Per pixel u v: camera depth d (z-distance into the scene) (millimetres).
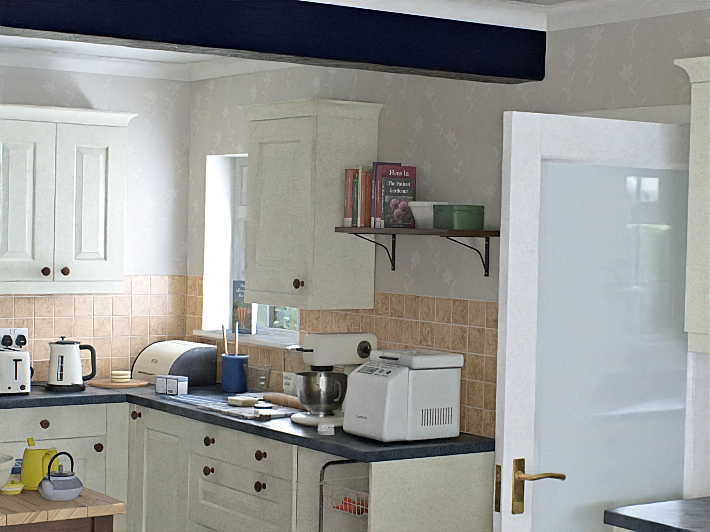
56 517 4222
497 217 5371
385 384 5146
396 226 5598
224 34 4421
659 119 4684
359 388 5270
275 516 5522
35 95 6836
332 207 5858
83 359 7013
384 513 5040
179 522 6138
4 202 6440
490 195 5404
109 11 4205
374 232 5571
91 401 6389
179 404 6140
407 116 5823
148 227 7194
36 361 6877
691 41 4606
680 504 4149
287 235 5939
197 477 6012
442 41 4896
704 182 4133
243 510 5718
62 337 6533
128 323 7142
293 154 5905
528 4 5005
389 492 5049
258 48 4497
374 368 5282
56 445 6335
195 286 7234
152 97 7182
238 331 7001
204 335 7085
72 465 4440
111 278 6740
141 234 7174
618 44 4868
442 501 5184
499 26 5035
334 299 5879
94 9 4178
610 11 4879
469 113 5506
